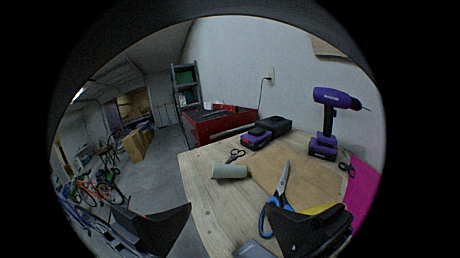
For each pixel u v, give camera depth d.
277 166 0.261
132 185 1.316
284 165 0.256
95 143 3.085
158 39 1.370
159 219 0.054
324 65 0.197
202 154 0.393
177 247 0.537
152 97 4.019
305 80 0.331
